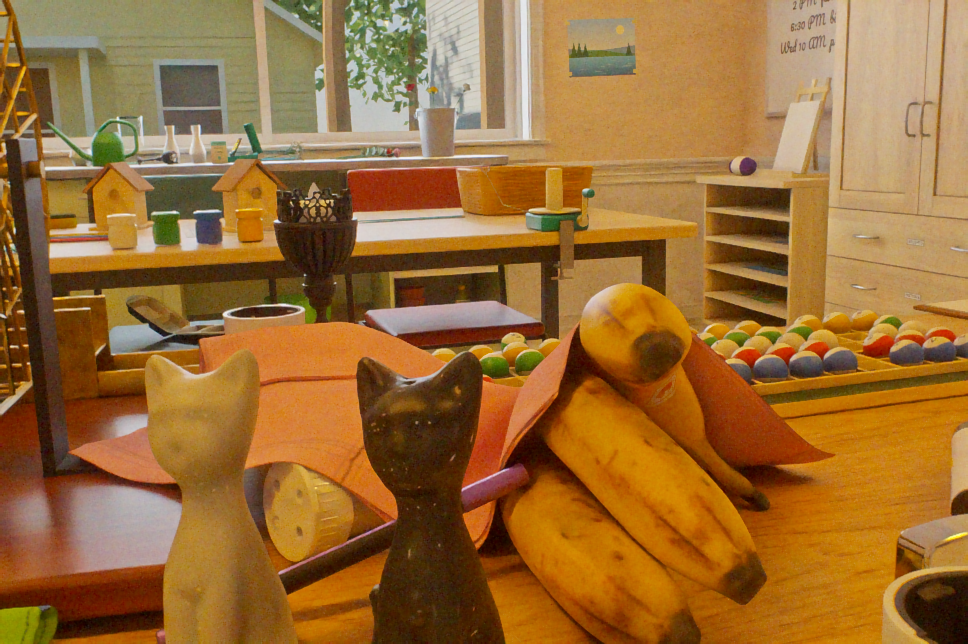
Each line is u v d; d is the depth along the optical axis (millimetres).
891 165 3084
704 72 4695
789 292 3806
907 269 3039
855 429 571
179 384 290
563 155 4563
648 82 4622
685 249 4825
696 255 4849
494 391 463
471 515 434
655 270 2010
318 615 361
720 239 4289
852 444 544
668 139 4701
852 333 752
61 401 470
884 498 462
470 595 274
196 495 291
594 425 358
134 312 2349
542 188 2330
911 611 207
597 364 390
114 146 3564
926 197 2935
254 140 3767
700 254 4854
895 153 3062
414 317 2552
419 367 530
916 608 207
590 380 392
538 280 4631
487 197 2293
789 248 3783
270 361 522
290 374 489
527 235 1860
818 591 370
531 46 4418
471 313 2590
